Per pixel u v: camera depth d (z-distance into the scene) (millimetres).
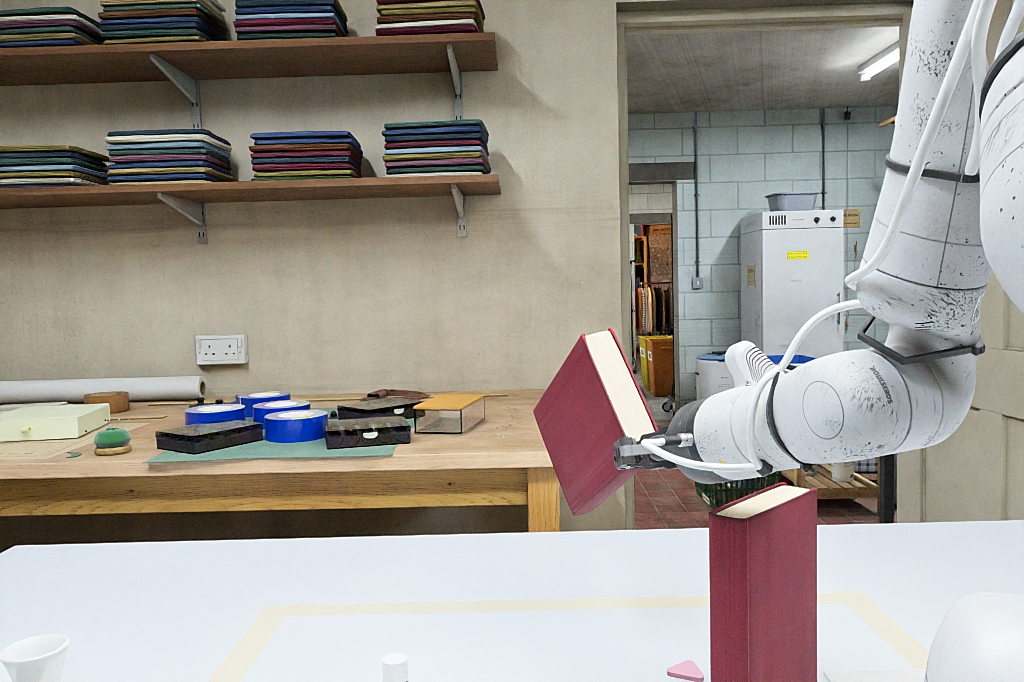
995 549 1238
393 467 1460
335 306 2366
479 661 912
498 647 946
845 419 482
